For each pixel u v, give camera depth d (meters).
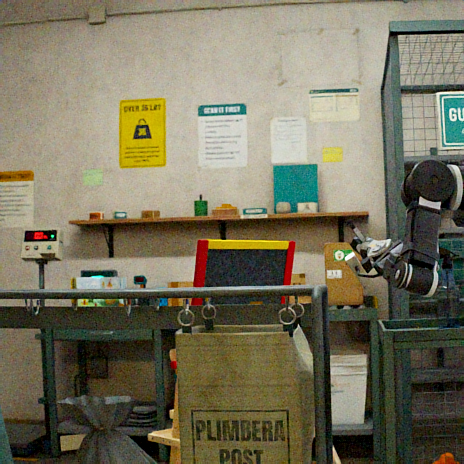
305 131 5.128
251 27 5.204
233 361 2.216
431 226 1.827
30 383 5.069
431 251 1.800
